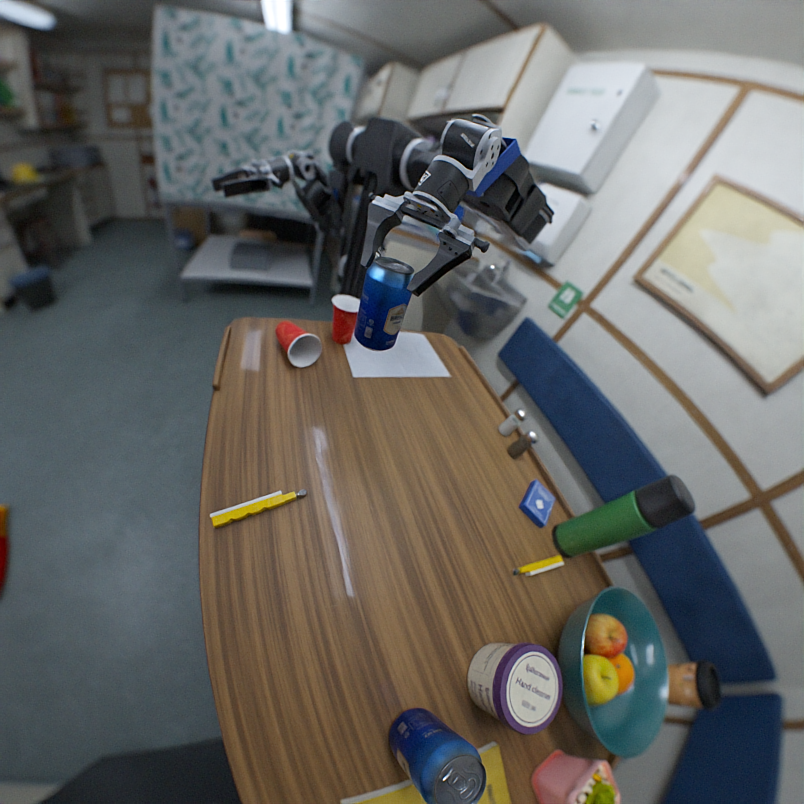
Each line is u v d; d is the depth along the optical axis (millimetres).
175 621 547
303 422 425
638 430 716
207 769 242
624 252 675
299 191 444
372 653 244
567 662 237
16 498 440
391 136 360
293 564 282
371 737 179
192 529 751
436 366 699
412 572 329
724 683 325
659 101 397
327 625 250
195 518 779
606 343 793
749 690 270
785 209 242
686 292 528
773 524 347
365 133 383
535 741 203
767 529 360
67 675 273
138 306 1277
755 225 321
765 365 372
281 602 248
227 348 464
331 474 383
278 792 112
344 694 204
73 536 515
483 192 261
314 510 337
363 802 122
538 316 1042
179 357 1184
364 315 303
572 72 501
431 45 851
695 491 550
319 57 682
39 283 797
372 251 274
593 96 486
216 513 270
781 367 338
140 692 365
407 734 164
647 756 310
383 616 278
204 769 240
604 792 110
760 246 326
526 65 527
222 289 1721
